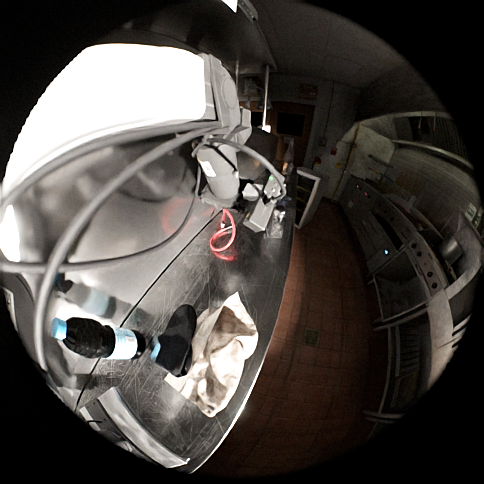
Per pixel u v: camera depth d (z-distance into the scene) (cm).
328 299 99.1
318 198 153.5
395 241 79.5
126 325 15.5
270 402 40.2
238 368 12.7
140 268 19.6
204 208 35.6
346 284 108.9
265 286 24.7
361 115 94.3
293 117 441.0
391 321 51.5
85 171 7.0
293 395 42.2
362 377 35.6
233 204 20.8
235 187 19.9
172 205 23.8
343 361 53.6
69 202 6.1
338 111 124.3
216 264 28.6
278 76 118.8
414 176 69.0
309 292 106.8
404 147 74.7
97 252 11.1
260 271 27.4
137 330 15.5
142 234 18.7
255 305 21.7
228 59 27.9
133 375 9.0
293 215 45.2
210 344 14.3
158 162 16.9
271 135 79.8
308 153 210.1
